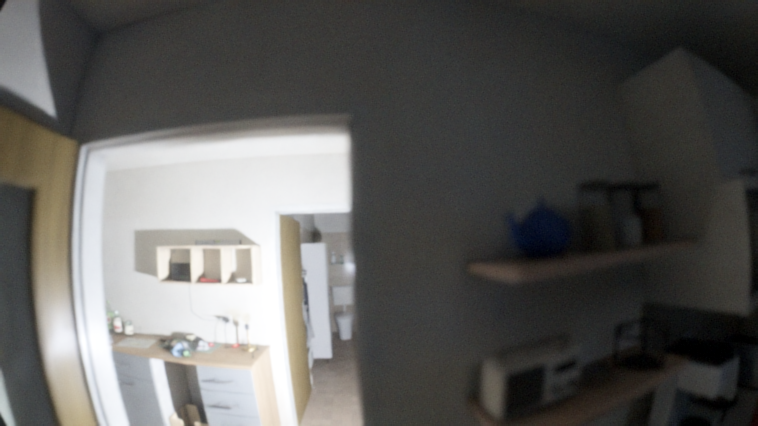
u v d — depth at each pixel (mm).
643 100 745
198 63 695
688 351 598
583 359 730
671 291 663
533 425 491
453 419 668
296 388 2437
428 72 768
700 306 544
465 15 813
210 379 1657
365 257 686
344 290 5820
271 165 2384
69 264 569
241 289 2239
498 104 783
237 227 2292
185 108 677
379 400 649
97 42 654
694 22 648
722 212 490
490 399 568
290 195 2376
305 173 2411
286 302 2500
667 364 548
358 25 762
